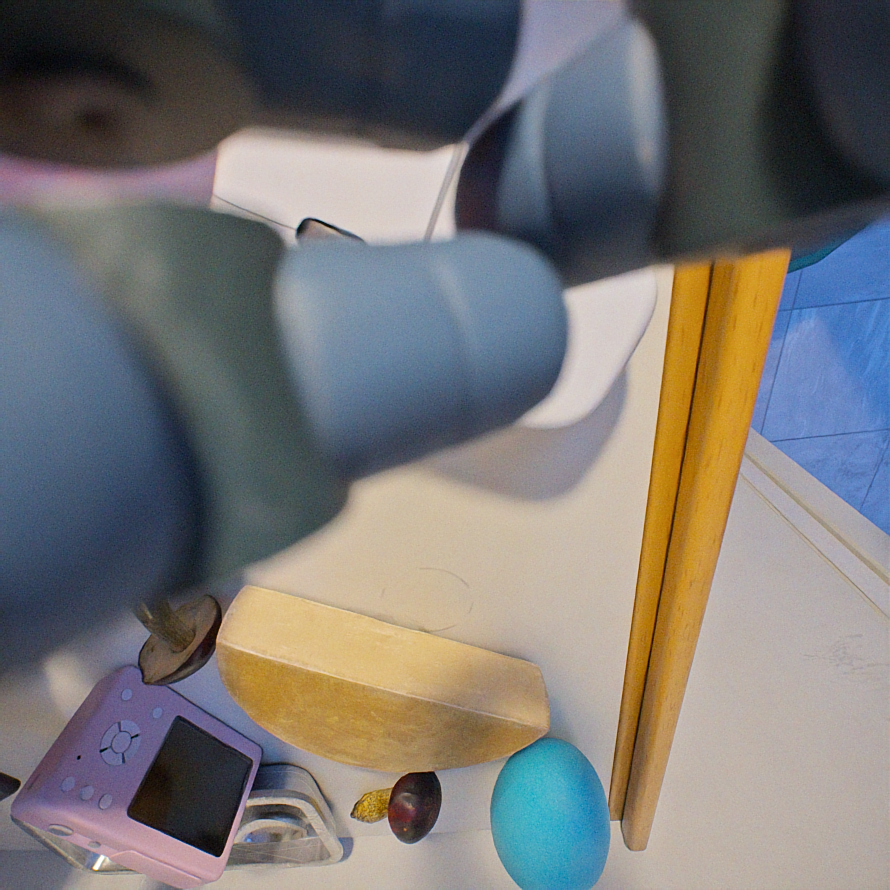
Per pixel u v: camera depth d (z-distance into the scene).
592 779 0.205
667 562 0.172
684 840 0.285
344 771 0.259
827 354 0.899
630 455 0.152
